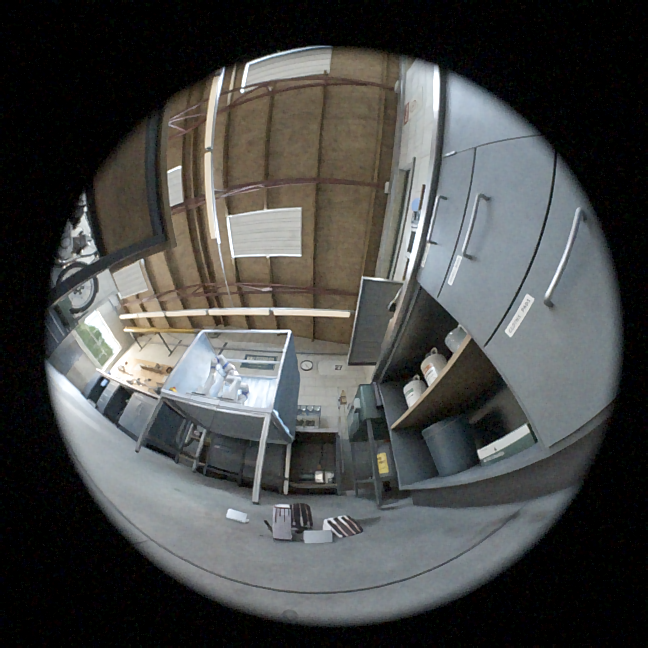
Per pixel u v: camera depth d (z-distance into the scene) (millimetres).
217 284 3446
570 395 75
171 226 393
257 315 4193
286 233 2797
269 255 3053
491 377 564
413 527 241
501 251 222
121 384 1517
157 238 352
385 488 1257
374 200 2151
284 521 256
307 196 2240
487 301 289
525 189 100
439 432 584
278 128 1312
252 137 1390
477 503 208
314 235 2656
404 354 983
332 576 83
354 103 925
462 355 423
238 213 2476
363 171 1835
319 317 3939
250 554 116
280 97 805
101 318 1922
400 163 1408
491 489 193
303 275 3293
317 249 2895
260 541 183
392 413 947
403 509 456
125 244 331
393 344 919
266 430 974
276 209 2413
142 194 227
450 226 378
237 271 3388
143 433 656
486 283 286
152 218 295
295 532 275
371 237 2598
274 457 1635
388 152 1523
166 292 3170
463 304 377
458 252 370
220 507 356
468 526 132
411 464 683
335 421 2704
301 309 2959
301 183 1950
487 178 178
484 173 178
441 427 589
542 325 147
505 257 215
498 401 573
